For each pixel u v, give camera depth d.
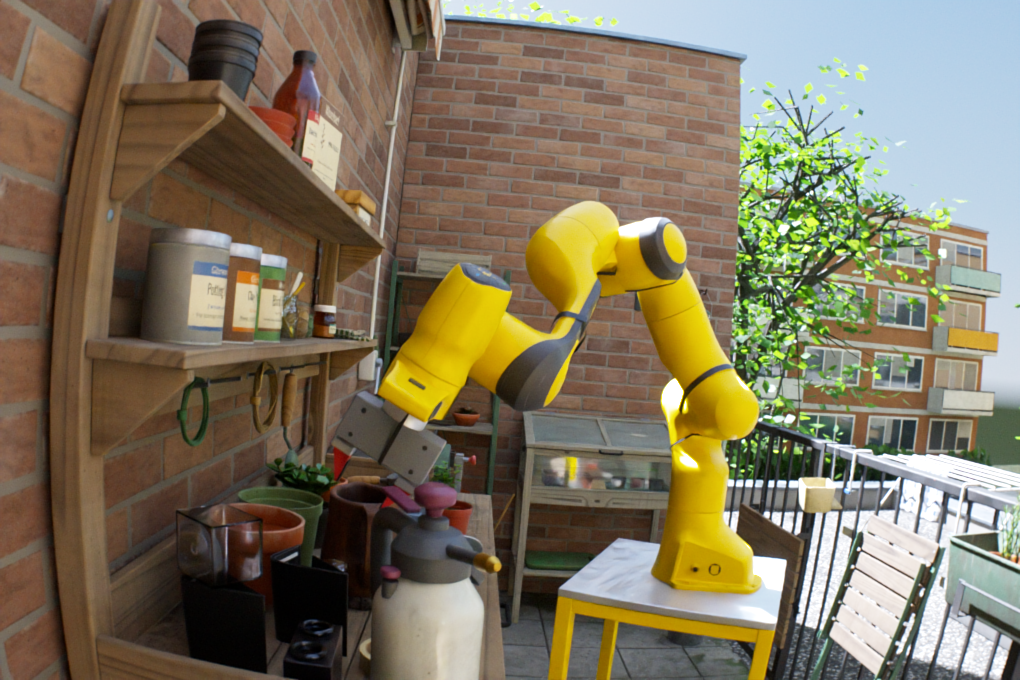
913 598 1.495
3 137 0.495
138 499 0.864
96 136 0.606
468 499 1.857
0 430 0.533
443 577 0.678
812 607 3.406
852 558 1.846
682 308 1.235
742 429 1.194
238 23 0.735
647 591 1.207
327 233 1.648
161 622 0.831
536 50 3.578
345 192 1.574
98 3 0.609
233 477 1.291
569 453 3.139
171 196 0.905
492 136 3.570
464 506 1.480
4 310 0.534
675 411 1.325
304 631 0.727
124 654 0.605
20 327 0.568
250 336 0.879
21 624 0.543
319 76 1.633
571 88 3.589
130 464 0.835
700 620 1.101
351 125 2.102
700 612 1.104
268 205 1.271
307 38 1.470
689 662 2.749
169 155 0.631
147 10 0.626
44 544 0.610
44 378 0.618
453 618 0.667
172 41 0.816
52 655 0.594
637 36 3.573
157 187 0.855
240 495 1.141
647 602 1.149
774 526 2.359
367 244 1.825
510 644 2.881
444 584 0.682
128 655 0.606
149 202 0.843
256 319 0.971
